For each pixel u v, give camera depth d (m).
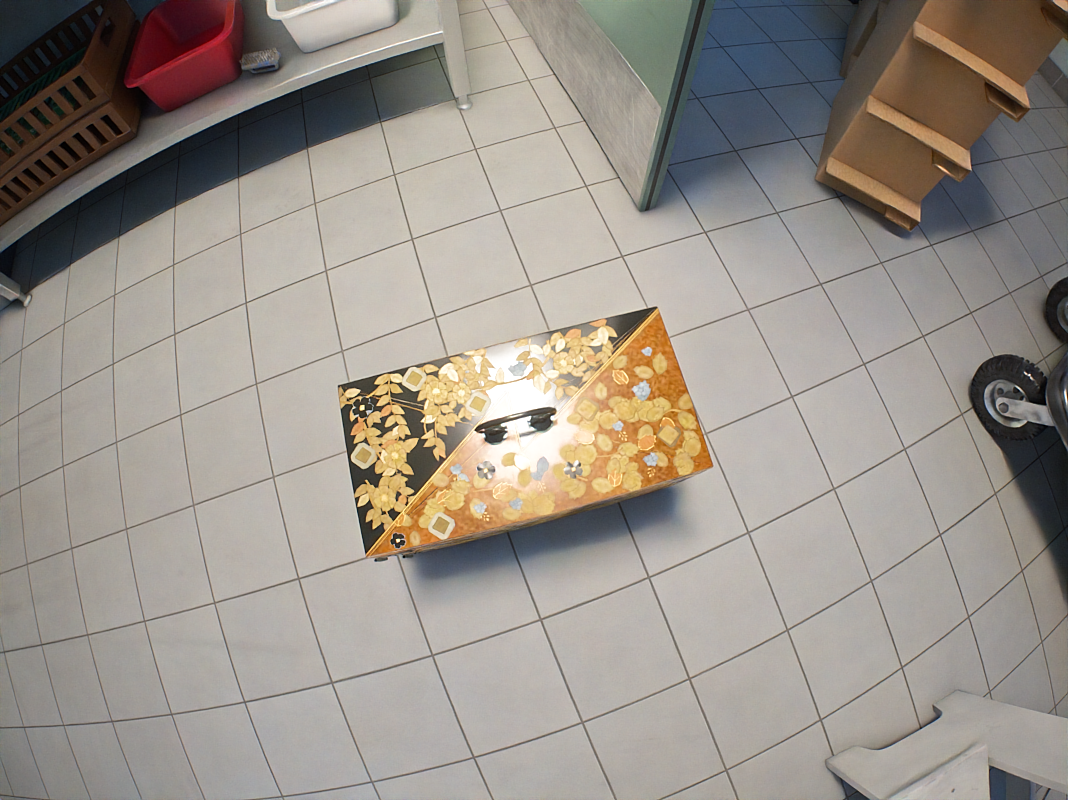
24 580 0.745
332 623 0.783
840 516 0.861
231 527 0.827
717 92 1.199
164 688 0.713
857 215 1.084
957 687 0.743
